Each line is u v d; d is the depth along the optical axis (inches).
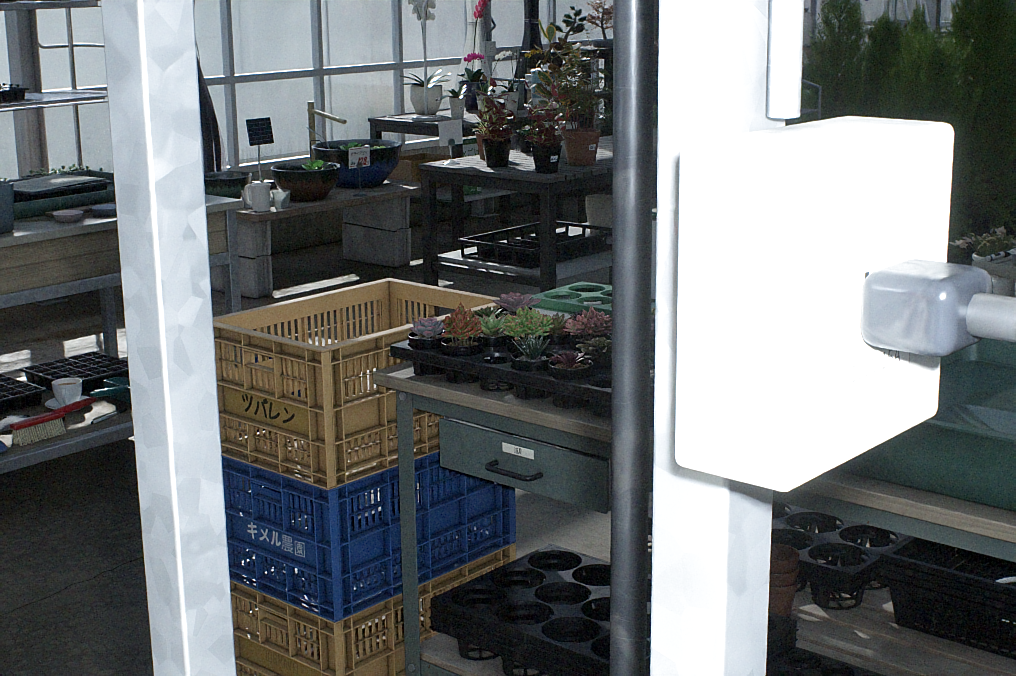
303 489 108.75
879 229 14.59
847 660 107.38
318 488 106.41
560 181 216.76
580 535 152.88
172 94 21.93
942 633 110.38
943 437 77.77
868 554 116.73
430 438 113.90
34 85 256.49
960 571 117.94
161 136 21.90
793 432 13.95
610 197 250.19
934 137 15.24
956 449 77.46
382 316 126.13
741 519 16.26
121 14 21.57
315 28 306.52
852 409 14.77
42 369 182.41
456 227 293.43
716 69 14.97
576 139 224.58
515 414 96.48
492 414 99.72
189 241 22.59
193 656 23.92
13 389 173.99
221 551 24.03
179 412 22.95
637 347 23.57
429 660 109.27
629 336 23.54
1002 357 102.31
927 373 16.00
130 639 130.03
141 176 22.01
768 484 14.17
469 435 101.09
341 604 108.45
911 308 14.00
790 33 14.78
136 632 131.41
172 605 23.76
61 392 169.30
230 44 289.88
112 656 126.79
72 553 149.54
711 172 13.90
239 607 119.05
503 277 224.49
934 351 13.97
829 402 14.38
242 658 118.20
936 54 267.36
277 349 106.97
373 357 126.08
